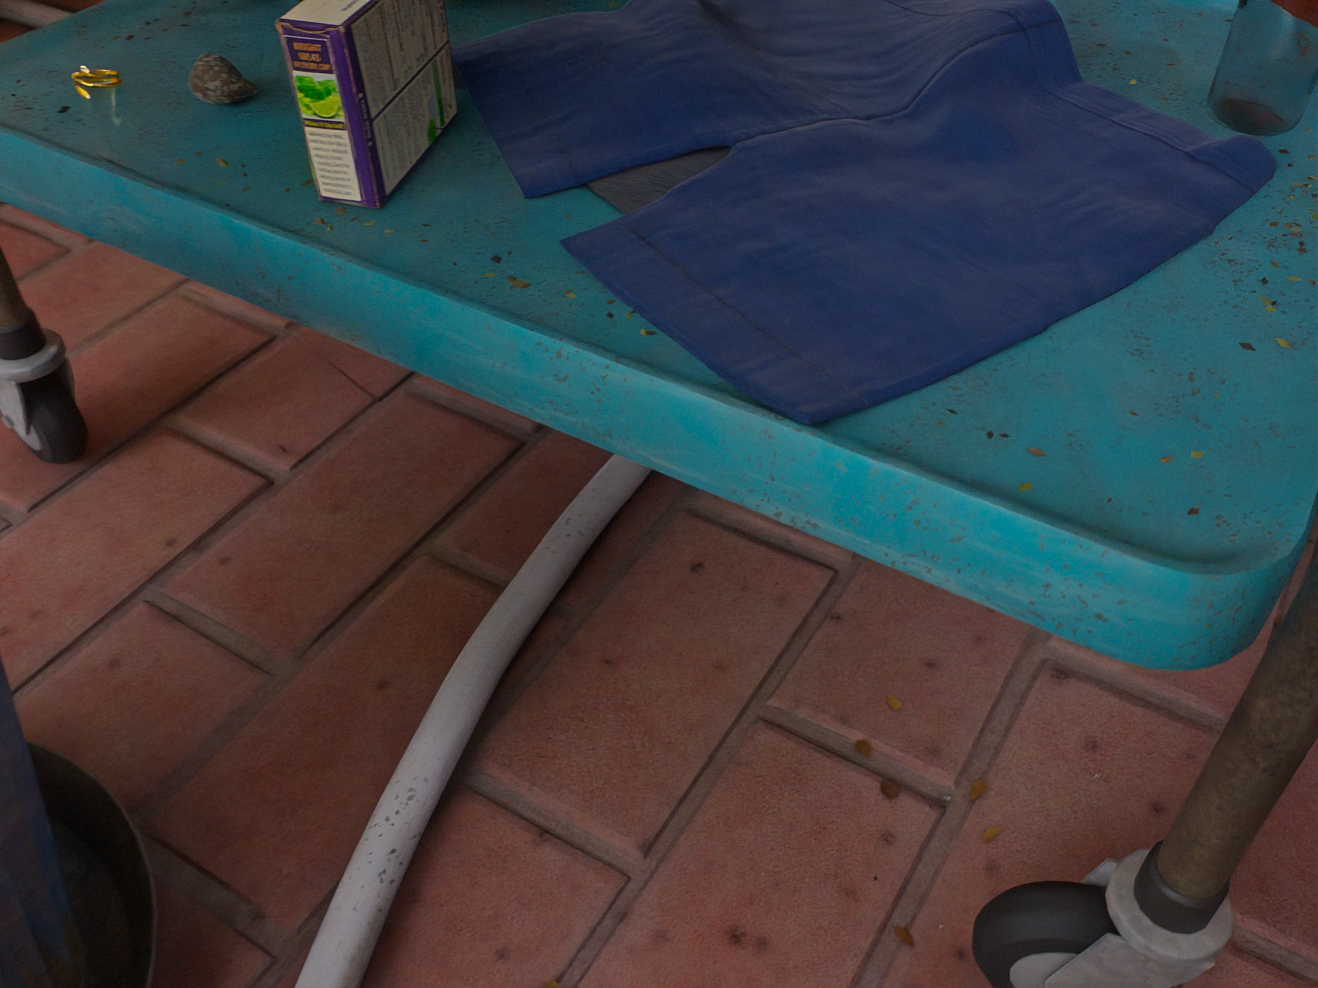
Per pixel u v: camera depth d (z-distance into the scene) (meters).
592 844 0.538
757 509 0.390
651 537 0.679
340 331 0.456
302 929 0.509
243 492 0.705
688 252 0.438
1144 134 0.500
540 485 0.708
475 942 0.503
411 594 0.646
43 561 0.665
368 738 0.578
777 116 0.500
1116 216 0.452
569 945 0.502
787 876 0.524
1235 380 0.389
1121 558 0.324
